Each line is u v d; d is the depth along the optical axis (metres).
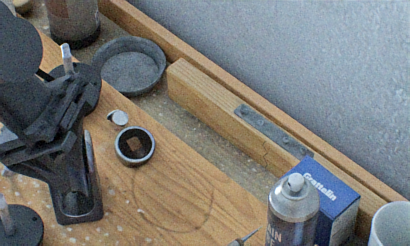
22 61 0.825
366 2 1.069
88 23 1.379
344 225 1.133
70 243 1.148
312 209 1.005
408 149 1.174
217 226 1.160
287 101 1.315
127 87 1.359
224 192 1.191
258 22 1.252
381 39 1.087
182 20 1.393
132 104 1.283
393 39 1.070
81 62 1.395
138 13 1.394
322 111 1.260
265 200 1.237
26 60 0.827
